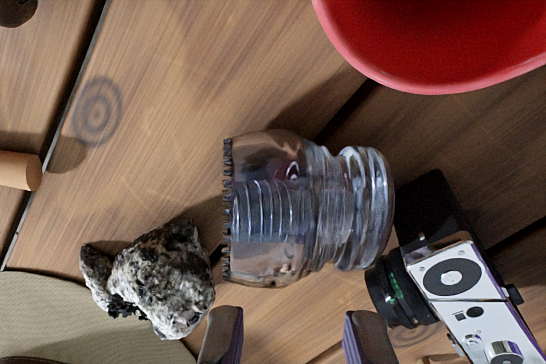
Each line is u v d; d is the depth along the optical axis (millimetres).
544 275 317
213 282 312
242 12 236
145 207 330
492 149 264
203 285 293
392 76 158
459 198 287
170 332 298
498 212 290
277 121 271
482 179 277
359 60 156
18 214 371
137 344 433
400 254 282
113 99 278
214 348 145
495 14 170
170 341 424
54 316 421
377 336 144
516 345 269
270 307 380
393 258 284
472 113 253
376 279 290
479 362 283
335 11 152
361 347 141
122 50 258
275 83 257
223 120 276
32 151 314
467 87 157
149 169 307
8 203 349
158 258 298
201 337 423
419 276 246
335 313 372
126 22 248
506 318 256
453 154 269
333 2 152
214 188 309
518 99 247
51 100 286
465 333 269
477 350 276
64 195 335
